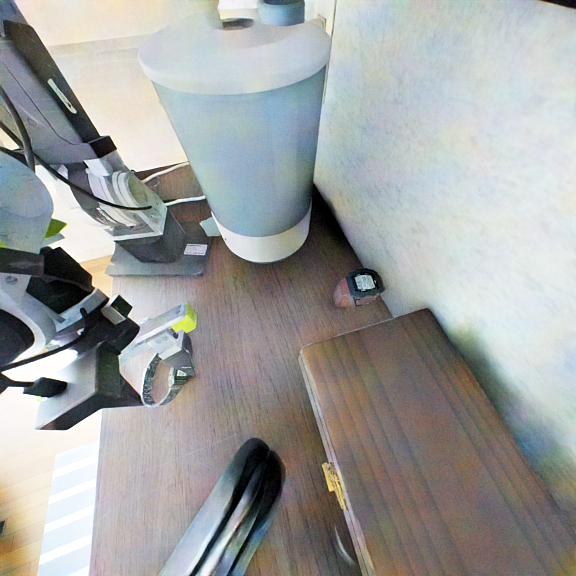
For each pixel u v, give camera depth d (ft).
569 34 0.361
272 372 0.923
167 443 0.809
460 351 0.777
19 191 0.441
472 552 0.438
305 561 0.661
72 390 0.473
